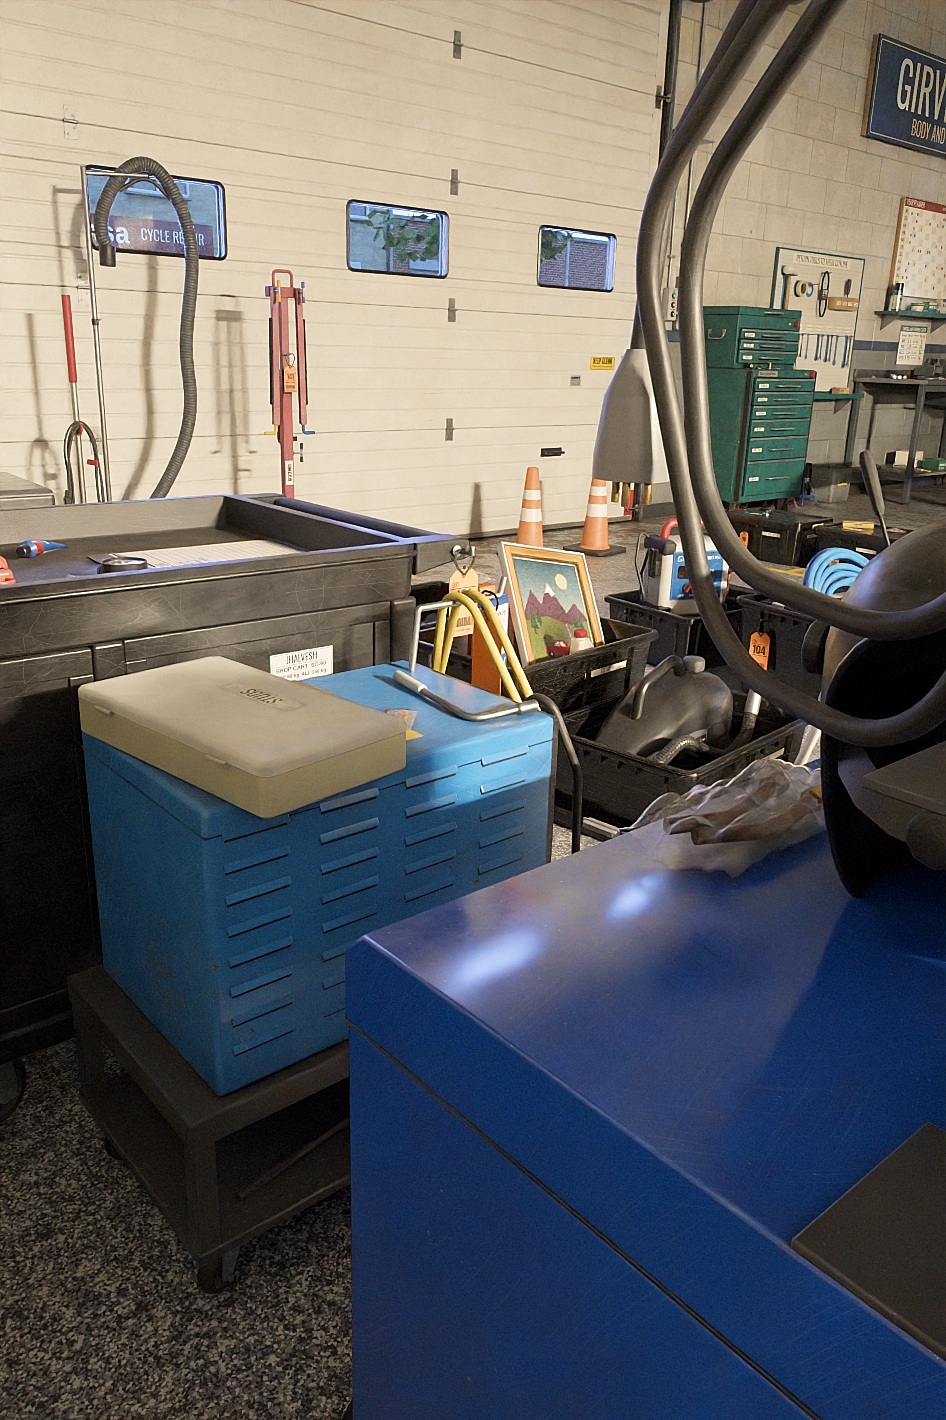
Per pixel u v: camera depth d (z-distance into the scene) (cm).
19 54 392.4
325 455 520.5
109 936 127.9
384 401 534.6
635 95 589.7
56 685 127.6
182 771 105.9
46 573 155.2
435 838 120.9
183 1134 108.7
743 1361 49.4
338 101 477.5
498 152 540.5
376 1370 79.5
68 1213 130.0
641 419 69.7
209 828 100.9
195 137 440.9
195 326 461.6
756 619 326.2
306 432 447.9
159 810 108.2
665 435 68.1
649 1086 55.9
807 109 695.3
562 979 65.2
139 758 111.2
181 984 112.4
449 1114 65.1
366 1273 77.8
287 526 180.9
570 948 68.6
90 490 450.4
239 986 108.0
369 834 114.2
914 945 70.1
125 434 453.9
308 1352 113.0
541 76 545.5
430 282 534.1
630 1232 53.9
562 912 72.9
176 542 182.0
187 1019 112.9
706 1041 59.7
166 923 112.5
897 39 737.9
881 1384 43.4
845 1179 49.9
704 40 620.2
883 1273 44.1
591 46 561.3
